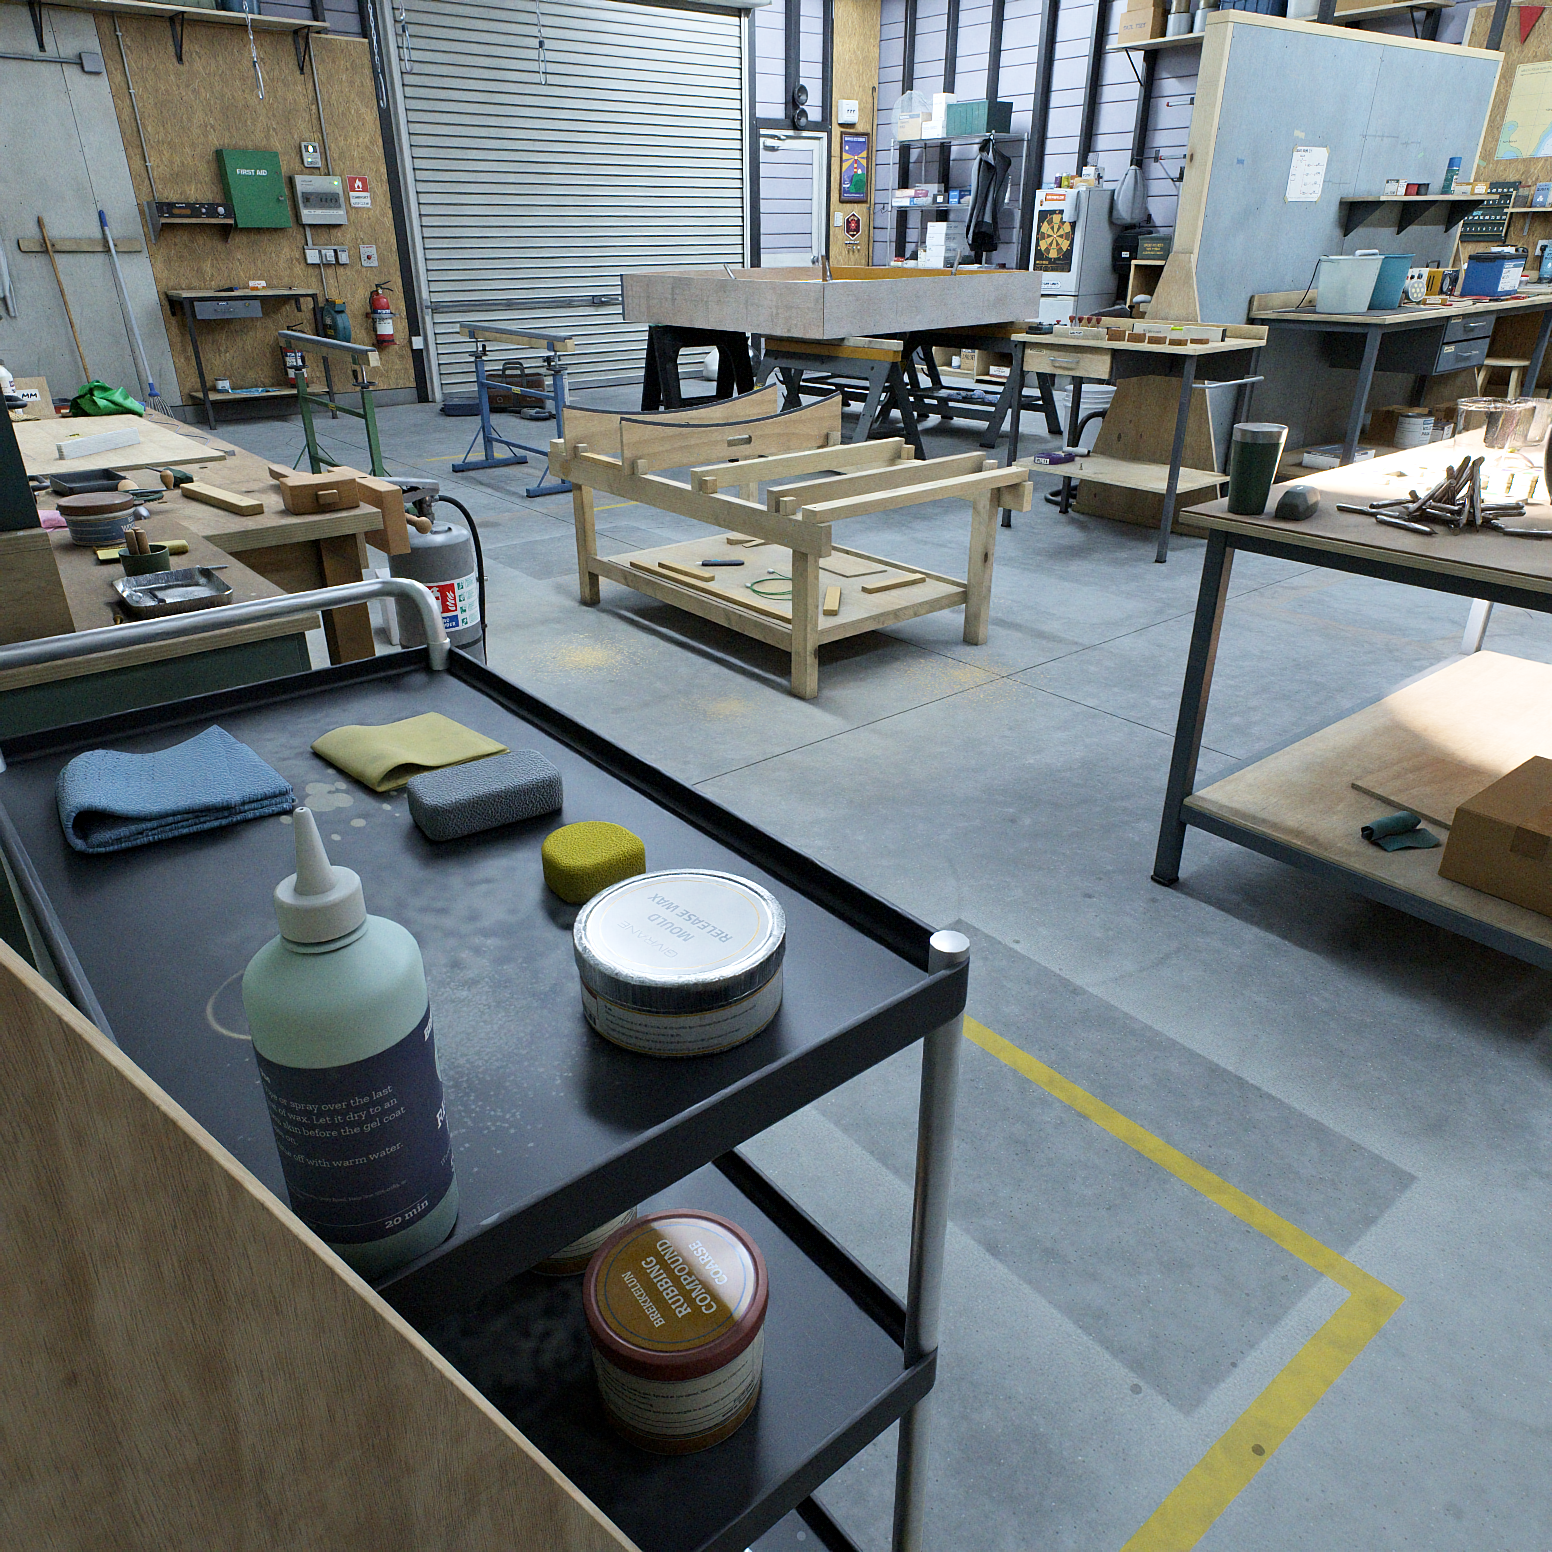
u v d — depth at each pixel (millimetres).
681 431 3816
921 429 7918
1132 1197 1674
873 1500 1283
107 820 898
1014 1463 1321
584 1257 940
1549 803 2028
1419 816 2283
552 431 7898
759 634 3517
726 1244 851
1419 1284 1542
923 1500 937
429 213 8681
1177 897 2414
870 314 6384
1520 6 7029
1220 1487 1298
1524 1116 1829
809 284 6164
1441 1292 1532
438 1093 521
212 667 1370
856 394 8122
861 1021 657
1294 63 4869
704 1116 595
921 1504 935
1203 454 5049
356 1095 478
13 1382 300
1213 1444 1342
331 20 8012
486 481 6364
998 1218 1639
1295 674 3597
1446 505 1970
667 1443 804
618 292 9867
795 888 830
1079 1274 1553
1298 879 2479
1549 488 2101
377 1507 399
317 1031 461
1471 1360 1443
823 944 765
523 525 5433
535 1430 829
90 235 7471
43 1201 289
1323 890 2438
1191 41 8443
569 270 9529
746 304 6554
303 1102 477
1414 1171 1723
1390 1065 1936
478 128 8716
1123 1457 1328
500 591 4454
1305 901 2399
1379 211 5684
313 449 6061
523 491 6125
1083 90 9418
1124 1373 1422
